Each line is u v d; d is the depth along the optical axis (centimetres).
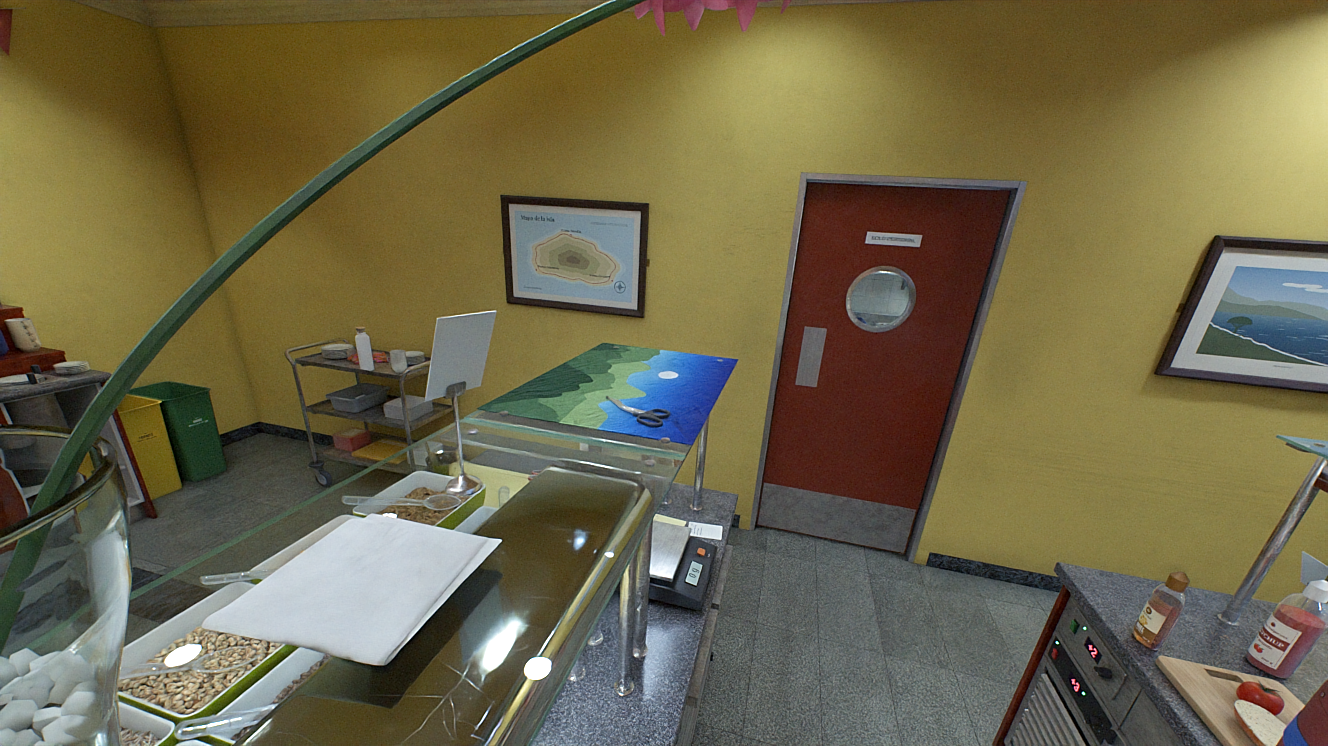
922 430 271.3
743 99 234.8
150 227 315.0
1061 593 157.4
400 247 310.7
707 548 138.8
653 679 103.2
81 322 290.9
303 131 300.6
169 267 327.6
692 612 122.0
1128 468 246.0
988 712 201.7
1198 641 127.8
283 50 286.2
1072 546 266.1
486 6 248.6
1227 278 210.3
